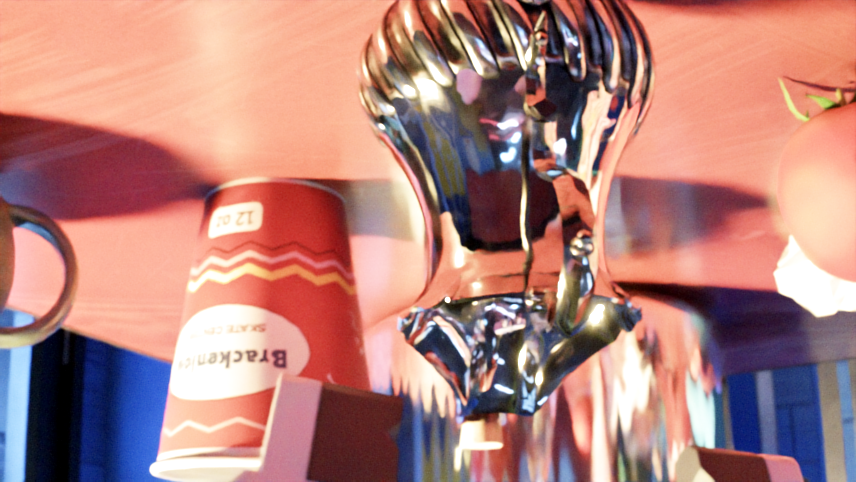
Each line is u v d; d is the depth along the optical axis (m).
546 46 0.187
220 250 0.366
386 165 0.367
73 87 0.300
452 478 0.496
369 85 0.204
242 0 0.258
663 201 0.406
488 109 0.189
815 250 0.286
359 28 0.274
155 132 0.334
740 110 0.325
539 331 0.217
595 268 0.151
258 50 0.283
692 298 0.555
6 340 0.345
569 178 0.157
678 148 0.355
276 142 0.345
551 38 0.187
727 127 0.338
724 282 0.525
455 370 0.213
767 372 3.286
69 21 0.262
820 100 0.289
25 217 0.361
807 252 0.291
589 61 0.190
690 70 0.298
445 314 0.211
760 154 0.360
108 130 0.331
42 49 0.276
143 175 0.369
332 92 0.310
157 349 0.654
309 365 0.347
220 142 0.343
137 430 2.619
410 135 0.200
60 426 2.536
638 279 0.515
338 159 0.360
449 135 0.193
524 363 0.220
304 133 0.338
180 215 0.412
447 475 0.498
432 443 0.508
